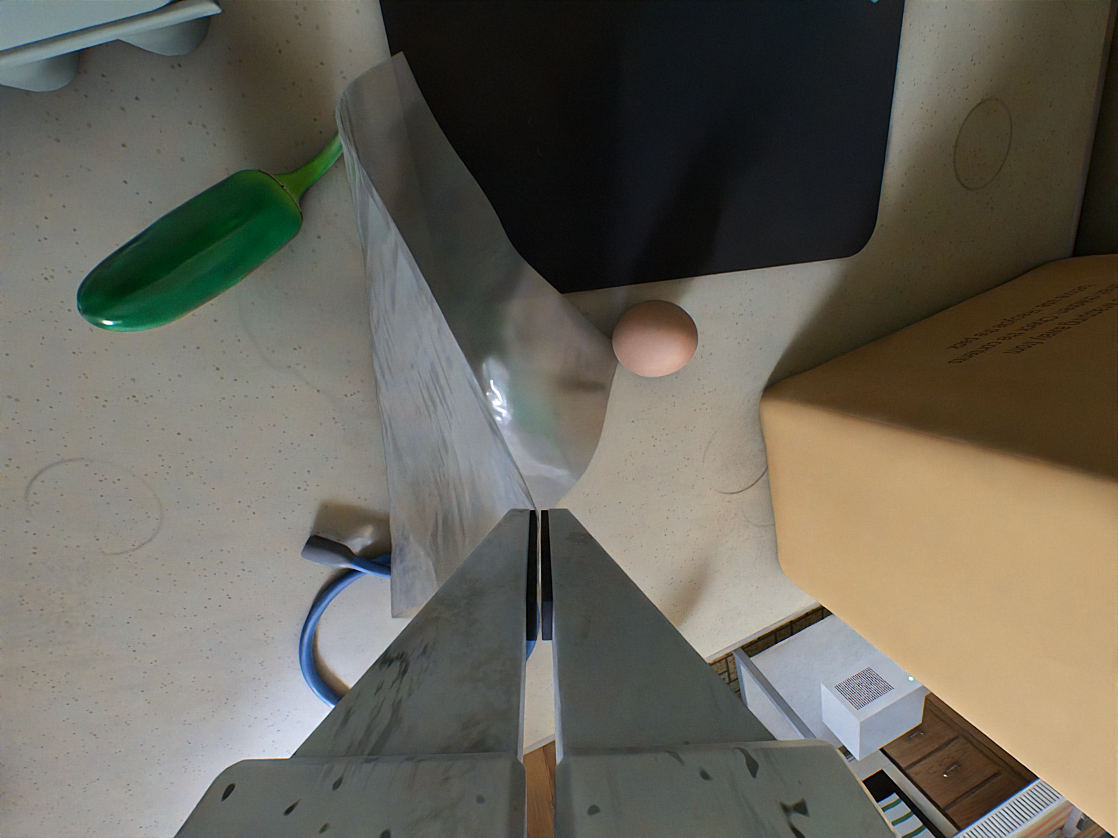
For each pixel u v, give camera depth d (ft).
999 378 0.588
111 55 0.452
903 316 0.892
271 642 0.736
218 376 0.581
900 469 0.584
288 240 0.514
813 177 0.713
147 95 0.470
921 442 0.541
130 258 0.395
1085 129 0.864
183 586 0.662
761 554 1.015
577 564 0.228
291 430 0.631
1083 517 0.400
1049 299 0.776
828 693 5.347
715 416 0.840
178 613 0.673
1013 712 0.565
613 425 0.782
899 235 0.820
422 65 0.519
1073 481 0.402
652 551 0.913
